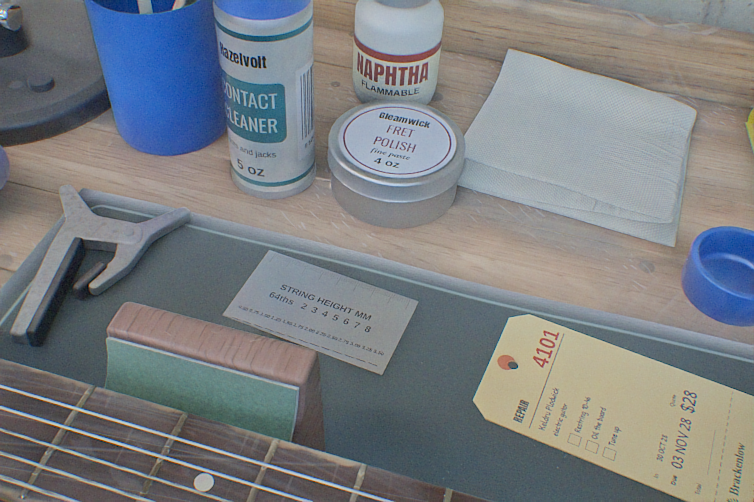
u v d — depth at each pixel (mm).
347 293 417
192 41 446
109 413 263
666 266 448
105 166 486
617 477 350
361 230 457
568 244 457
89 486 245
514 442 360
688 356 399
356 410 368
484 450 356
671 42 541
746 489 348
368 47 502
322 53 586
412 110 479
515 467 351
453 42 587
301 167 466
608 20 543
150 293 412
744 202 490
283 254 435
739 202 490
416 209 449
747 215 481
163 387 278
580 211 472
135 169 485
